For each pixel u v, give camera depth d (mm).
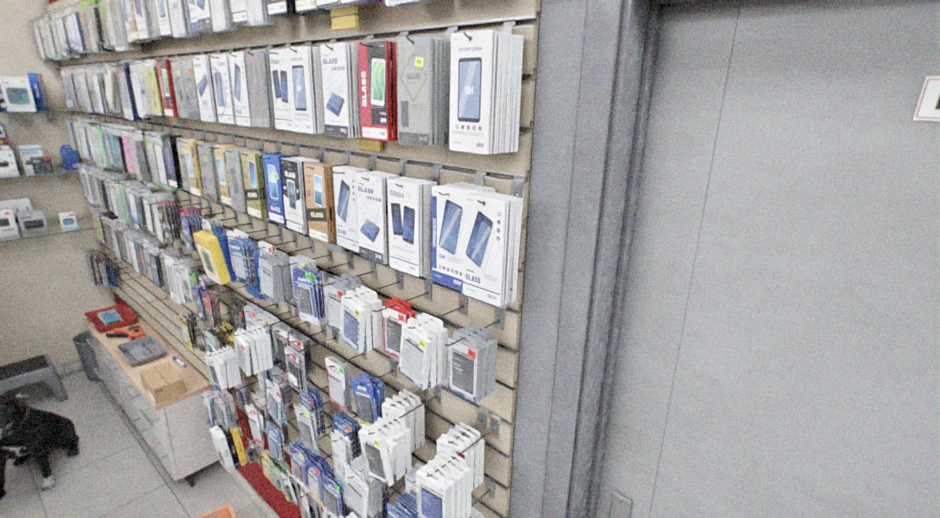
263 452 1880
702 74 770
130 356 2691
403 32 1023
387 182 1037
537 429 1032
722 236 804
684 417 919
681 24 773
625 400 997
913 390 684
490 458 1134
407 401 1202
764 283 778
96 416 3037
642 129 829
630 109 800
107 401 3184
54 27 2574
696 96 782
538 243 923
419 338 961
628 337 960
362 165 1210
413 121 916
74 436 2728
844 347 726
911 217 645
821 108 681
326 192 1177
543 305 948
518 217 856
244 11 1265
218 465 2663
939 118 606
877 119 645
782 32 691
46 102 2971
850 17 640
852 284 702
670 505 982
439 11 940
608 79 758
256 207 1440
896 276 668
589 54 770
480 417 1121
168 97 1711
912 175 635
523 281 972
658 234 875
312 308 1247
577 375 925
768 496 849
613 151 792
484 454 1145
